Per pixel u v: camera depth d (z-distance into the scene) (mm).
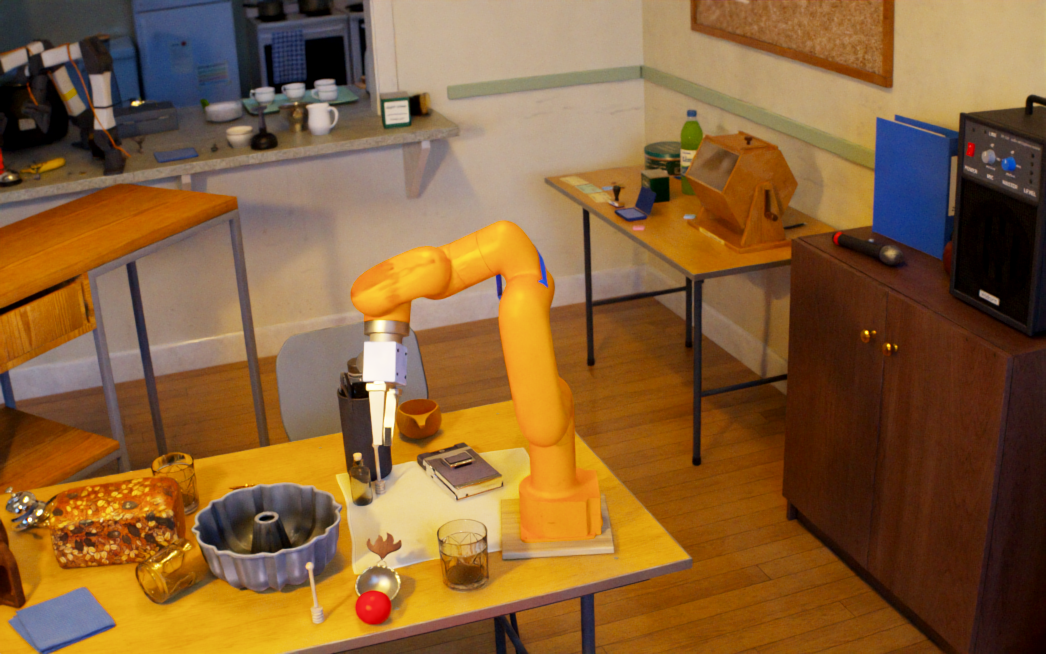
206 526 2192
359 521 2325
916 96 3429
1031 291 2581
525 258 2055
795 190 4166
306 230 4891
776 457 4012
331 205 4891
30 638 1979
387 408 2152
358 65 8187
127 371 4816
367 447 2426
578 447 2568
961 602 2827
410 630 2014
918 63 3389
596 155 5201
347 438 2432
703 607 3260
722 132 4587
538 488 2208
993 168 2640
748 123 4389
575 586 2097
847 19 3655
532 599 2074
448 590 2102
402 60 4787
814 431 3379
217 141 4585
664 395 4490
